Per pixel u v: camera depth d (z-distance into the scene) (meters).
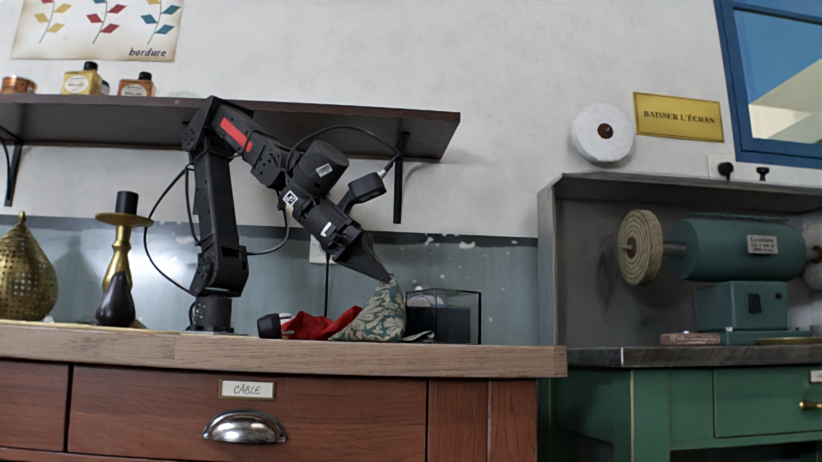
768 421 0.890
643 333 1.338
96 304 1.253
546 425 1.232
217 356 0.692
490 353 0.729
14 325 0.671
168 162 1.337
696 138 1.499
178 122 1.196
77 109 1.123
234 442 0.707
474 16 1.503
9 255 1.040
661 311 1.354
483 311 1.347
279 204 0.890
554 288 1.243
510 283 1.368
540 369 0.732
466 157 1.419
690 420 0.877
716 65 1.562
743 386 0.897
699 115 1.515
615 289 1.352
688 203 1.401
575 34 1.526
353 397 0.735
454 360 0.722
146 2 1.412
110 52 1.374
